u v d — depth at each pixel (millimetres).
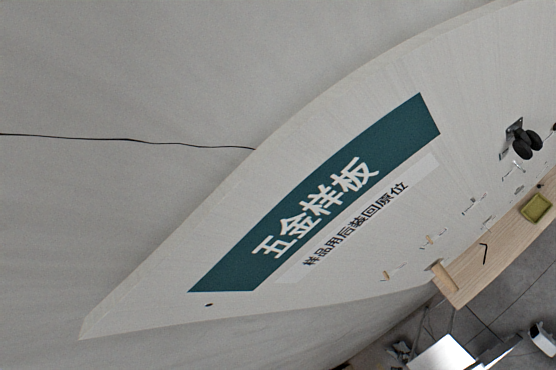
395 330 1156
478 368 620
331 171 131
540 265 1550
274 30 76
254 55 72
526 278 1489
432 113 188
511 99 282
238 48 62
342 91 111
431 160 230
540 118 412
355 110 124
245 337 122
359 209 180
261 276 101
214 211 58
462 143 259
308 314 246
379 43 143
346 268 215
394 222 247
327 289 202
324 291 198
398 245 296
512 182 569
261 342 155
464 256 796
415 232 315
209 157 65
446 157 251
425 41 138
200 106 53
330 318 329
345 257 201
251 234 85
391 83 136
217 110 63
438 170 255
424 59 145
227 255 69
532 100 332
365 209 187
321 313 284
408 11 145
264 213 92
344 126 123
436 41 143
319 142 112
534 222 883
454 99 199
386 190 198
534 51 248
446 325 1237
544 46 256
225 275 69
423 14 156
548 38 251
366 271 264
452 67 171
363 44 133
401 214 249
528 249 1626
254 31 66
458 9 178
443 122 208
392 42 152
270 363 196
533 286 1452
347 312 387
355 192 164
